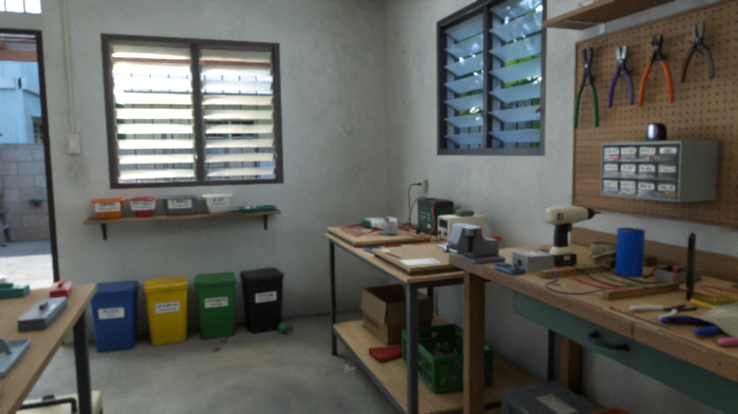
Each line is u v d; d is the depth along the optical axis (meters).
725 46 1.557
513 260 1.796
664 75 1.759
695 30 1.616
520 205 2.593
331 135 4.106
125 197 3.652
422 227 3.225
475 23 3.024
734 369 0.979
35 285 5.255
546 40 2.352
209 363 3.225
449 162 3.271
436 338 2.743
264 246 4.003
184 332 3.594
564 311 1.496
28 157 7.988
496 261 1.871
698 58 1.640
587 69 2.050
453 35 3.299
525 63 2.552
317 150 4.079
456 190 3.202
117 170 3.667
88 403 1.735
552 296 1.465
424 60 3.541
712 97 1.603
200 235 3.840
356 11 4.091
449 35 3.322
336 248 4.197
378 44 4.173
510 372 2.554
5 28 3.338
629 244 1.615
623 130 1.933
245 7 3.813
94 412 2.040
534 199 2.486
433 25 3.392
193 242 3.828
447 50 3.311
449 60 3.348
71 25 3.457
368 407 2.638
